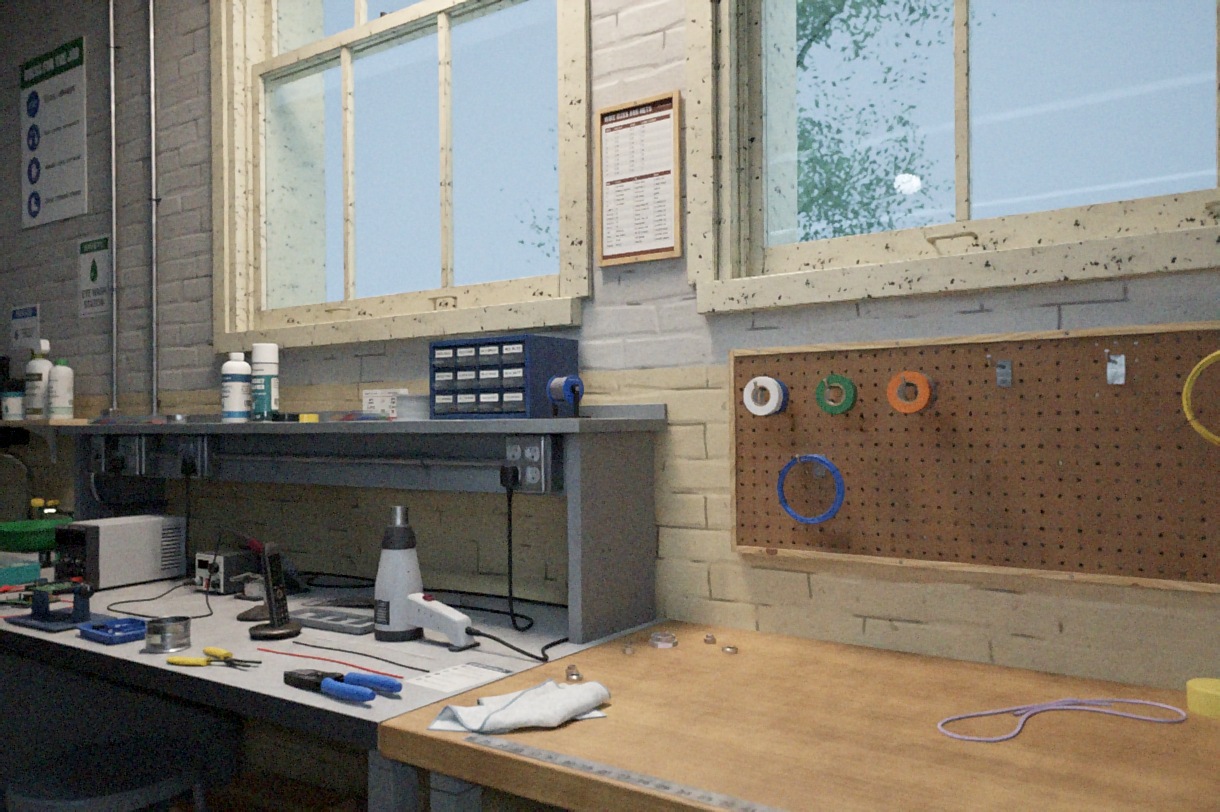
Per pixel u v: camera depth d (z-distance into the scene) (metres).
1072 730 1.178
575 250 1.967
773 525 1.687
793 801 0.959
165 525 2.368
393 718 1.239
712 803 0.952
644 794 0.988
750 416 1.715
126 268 3.028
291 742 2.520
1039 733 1.166
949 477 1.511
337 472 2.066
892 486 1.564
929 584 1.555
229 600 2.092
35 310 3.371
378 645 1.646
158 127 2.925
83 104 3.180
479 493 2.139
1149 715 1.238
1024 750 1.106
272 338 2.532
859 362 1.598
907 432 1.550
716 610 1.784
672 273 1.847
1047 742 1.134
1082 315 1.429
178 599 2.114
